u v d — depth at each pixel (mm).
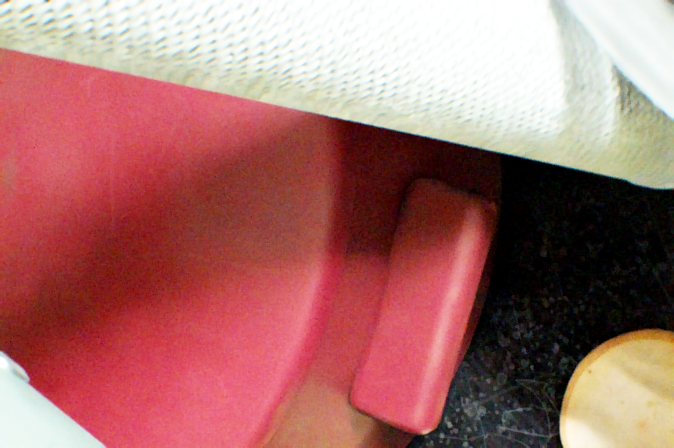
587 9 317
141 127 406
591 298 464
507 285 477
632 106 364
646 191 456
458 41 297
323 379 417
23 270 424
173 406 411
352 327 416
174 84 404
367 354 422
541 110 336
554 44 326
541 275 472
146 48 242
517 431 476
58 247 419
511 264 476
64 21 226
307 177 396
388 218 416
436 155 432
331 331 410
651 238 455
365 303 417
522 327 475
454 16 294
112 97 410
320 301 400
